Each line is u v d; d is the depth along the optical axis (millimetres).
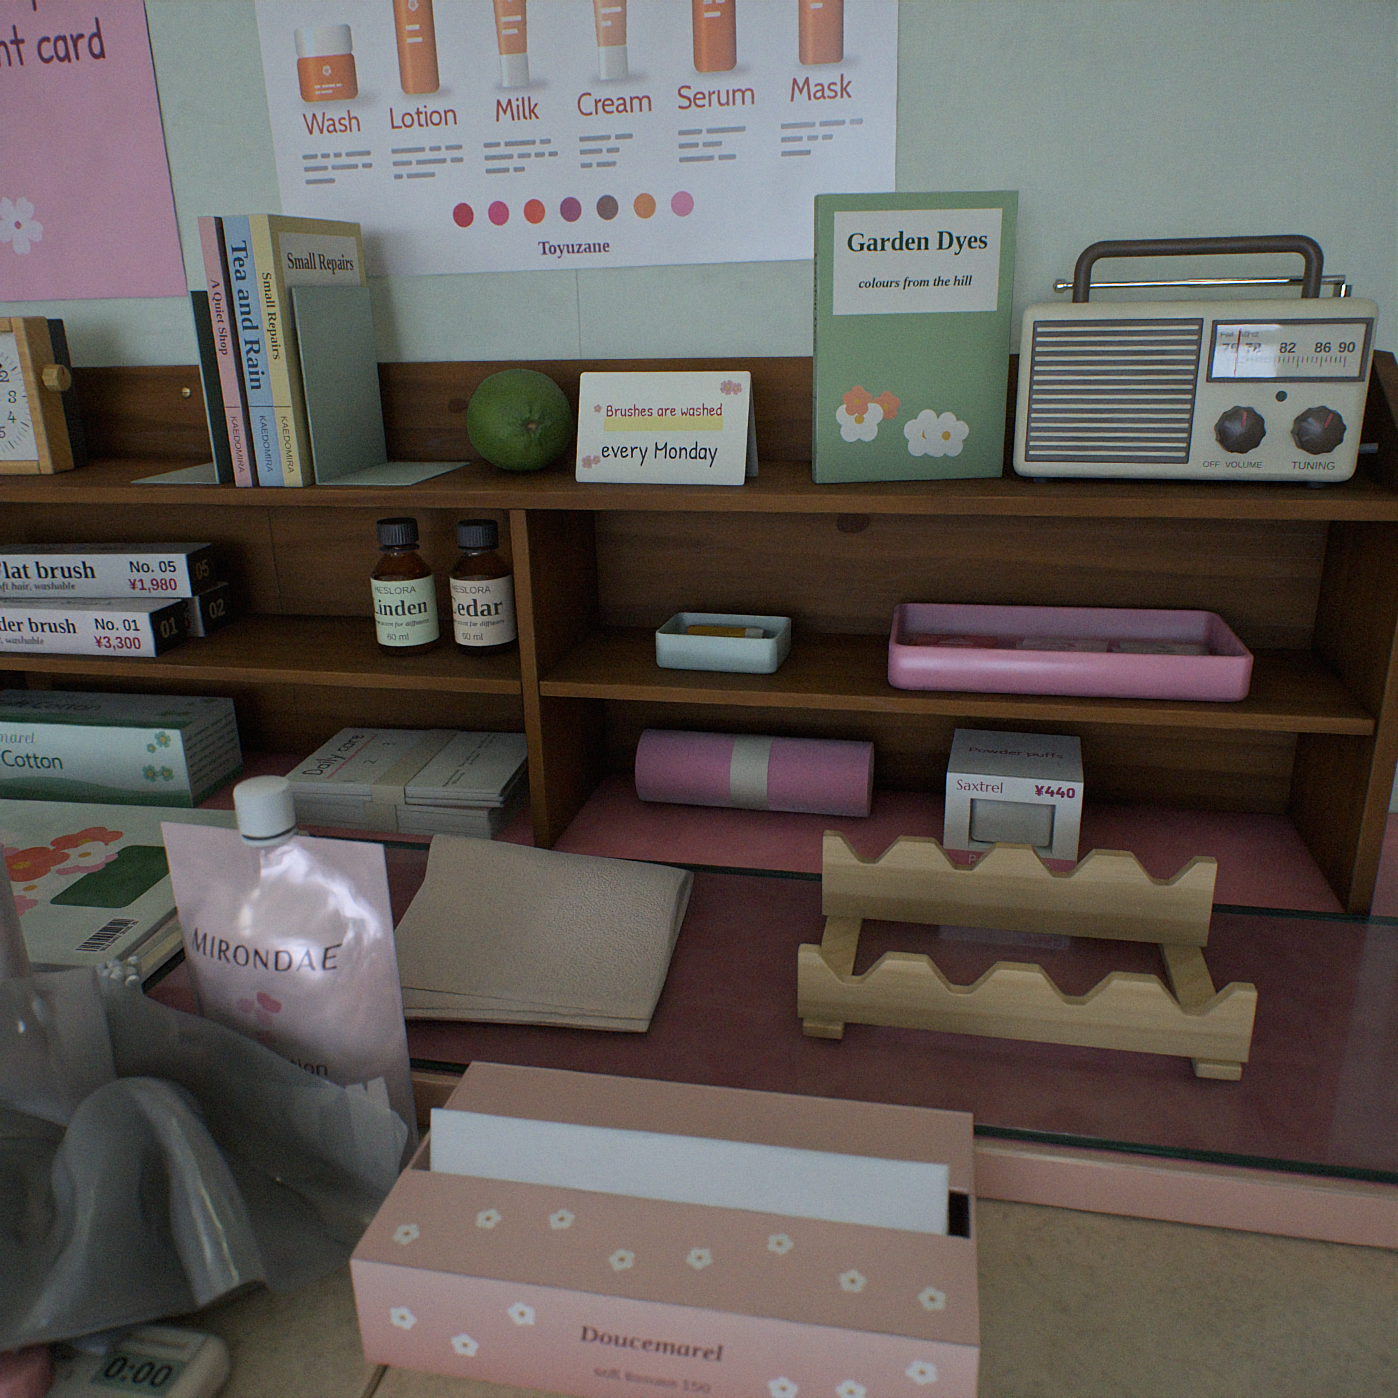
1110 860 584
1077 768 684
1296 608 716
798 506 630
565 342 778
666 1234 407
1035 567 741
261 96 768
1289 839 726
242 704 898
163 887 653
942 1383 368
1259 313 587
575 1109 471
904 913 617
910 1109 467
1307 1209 451
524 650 692
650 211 739
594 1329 389
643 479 677
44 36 784
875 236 620
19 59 793
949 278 629
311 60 753
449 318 789
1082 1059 525
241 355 679
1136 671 635
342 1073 467
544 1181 431
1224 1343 413
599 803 802
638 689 686
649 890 627
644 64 712
